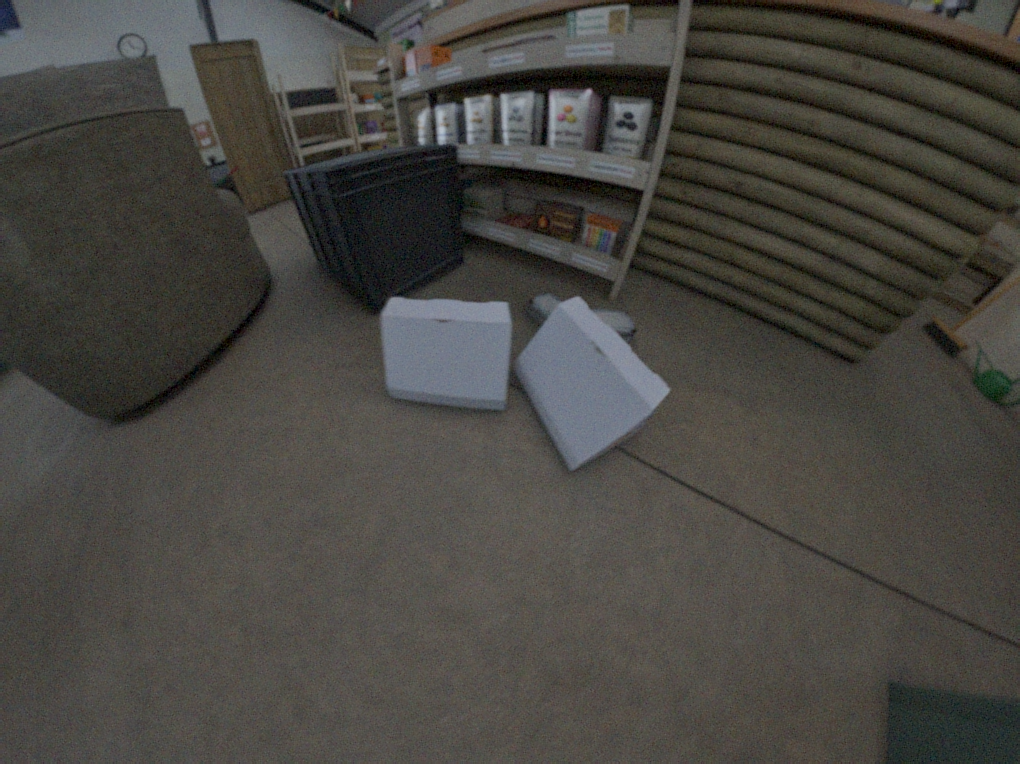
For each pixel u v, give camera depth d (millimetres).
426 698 110
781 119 298
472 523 292
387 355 435
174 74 1728
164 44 1412
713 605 136
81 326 223
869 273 256
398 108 832
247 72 1512
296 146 1879
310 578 214
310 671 117
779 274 456
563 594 202
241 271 628
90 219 210
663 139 385
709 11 271
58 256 169
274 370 532
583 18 356
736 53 291
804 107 247
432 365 425
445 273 852
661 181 610
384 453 385
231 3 1717
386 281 669
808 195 328
